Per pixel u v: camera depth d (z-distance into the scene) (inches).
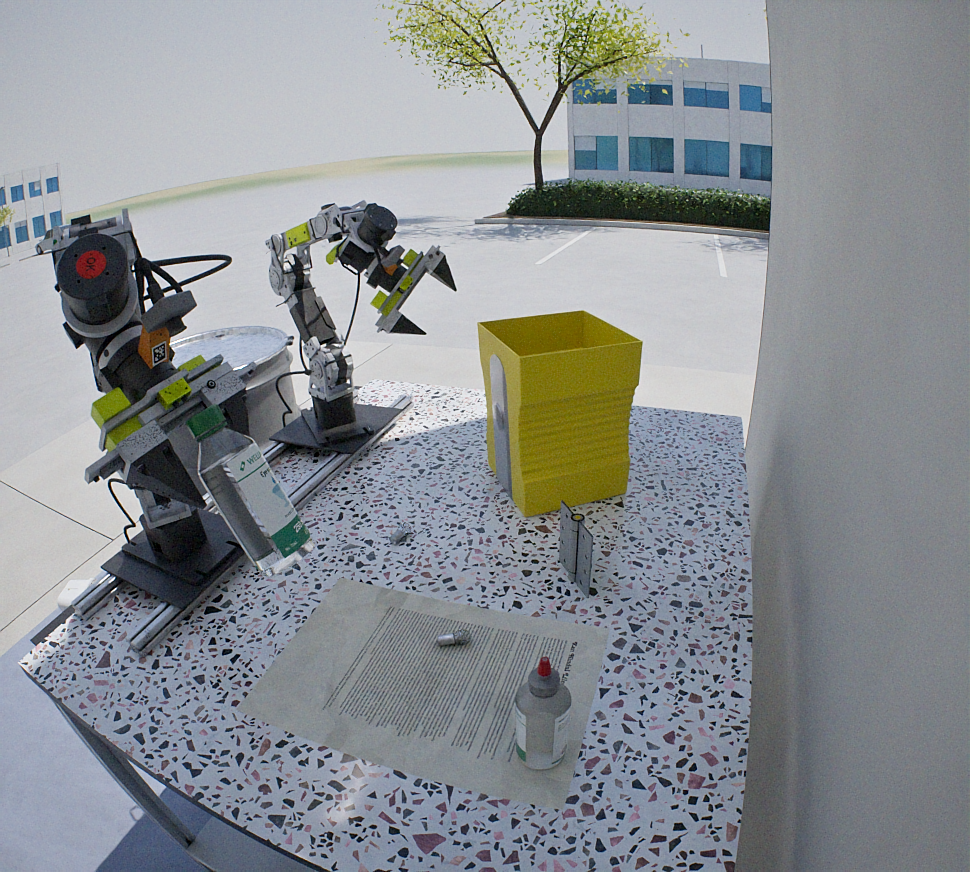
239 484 17.34
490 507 41.95
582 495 41.32
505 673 27.74
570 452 40.05
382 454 49.78
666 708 24.82
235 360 76.94
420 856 18.19
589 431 40.05
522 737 21.48
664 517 39.69
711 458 46.88
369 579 34.85
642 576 34.15
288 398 81.37
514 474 40.89
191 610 31.32
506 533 38.99
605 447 40.91
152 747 21.77
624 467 41.56
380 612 32.10
